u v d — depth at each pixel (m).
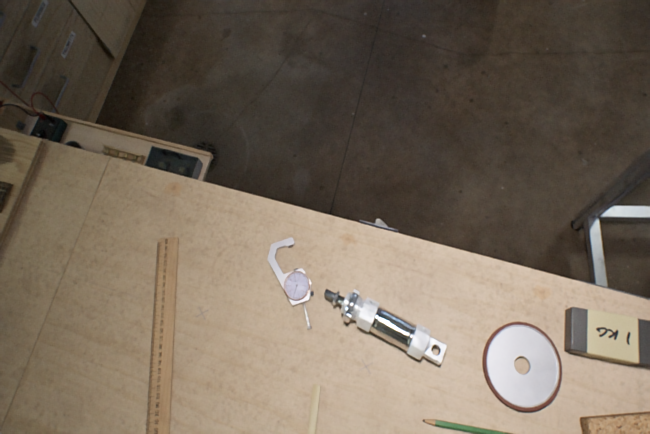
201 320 0.661
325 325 0.642
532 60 1.915
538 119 1.835
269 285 0.666
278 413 0.614
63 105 1.774
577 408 0.580
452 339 0.620
